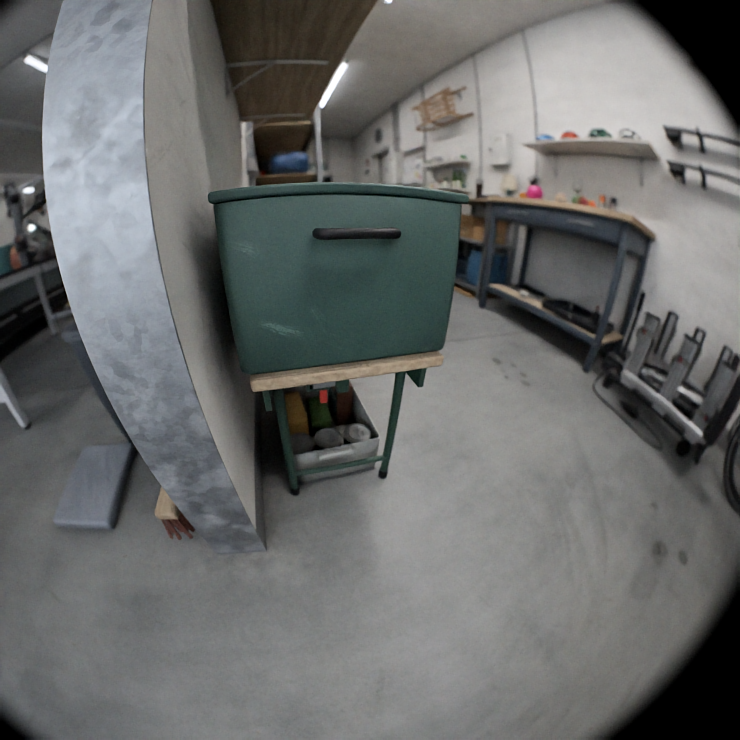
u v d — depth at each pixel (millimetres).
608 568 300
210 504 401
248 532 468
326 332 391
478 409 932
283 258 328
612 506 442
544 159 1307
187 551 518
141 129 149
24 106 847
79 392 1113
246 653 320
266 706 220
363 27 1239
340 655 322
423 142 2798
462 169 2304
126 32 84
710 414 265
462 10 738
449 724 147
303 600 433
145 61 112
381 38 1392
